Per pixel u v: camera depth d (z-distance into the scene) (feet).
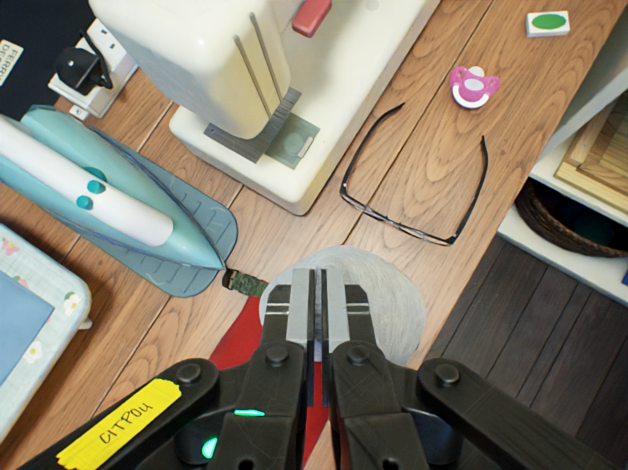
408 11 1.497
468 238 1.608
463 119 1.694
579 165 2.478
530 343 3.819
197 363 0.310
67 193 1.272
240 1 0.824
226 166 1.502
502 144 1.661
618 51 1.824
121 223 1.299
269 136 1.455
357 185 1.685
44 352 1.430
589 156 2.467
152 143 1.800
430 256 1.609
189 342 1.634
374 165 1.693
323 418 1.535
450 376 0.291
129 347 1.652
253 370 0.303
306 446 1.523
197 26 0.810
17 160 1.296
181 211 1.636
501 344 3.840
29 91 2.389
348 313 0.392
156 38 0.835
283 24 0.997
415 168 1.676
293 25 1.024
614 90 1.689
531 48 1.721
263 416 0.250
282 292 0.422
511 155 1.650
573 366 3.753
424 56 1.758
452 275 1.589
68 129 1.567
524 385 3.761
